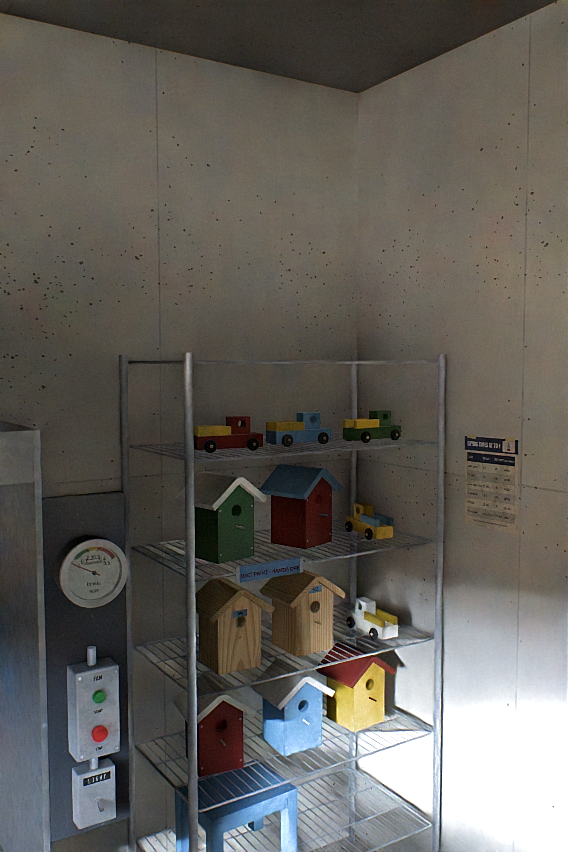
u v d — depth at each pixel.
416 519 2.736
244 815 2.372
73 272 2.387
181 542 2.636
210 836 2.307
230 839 2.813
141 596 2.572
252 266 2.714
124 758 1.489
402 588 2.814
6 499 1.542
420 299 2.672
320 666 2.365
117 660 1.469
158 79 2.492
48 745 1.410
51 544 1.389
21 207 2.295
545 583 2.283
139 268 2.498
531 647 2.336
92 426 2.449
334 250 2.893
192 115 2.561
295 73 2.702
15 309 2.304
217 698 2.333
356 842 3.063
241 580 2.194
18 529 1.473
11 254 2.288
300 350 2.841
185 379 2.065
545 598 2.285
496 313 2.394
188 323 2.600
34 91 2.294
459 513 2.561
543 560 2.285
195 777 2.148
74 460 2.425
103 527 1.438
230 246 2.665
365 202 2.896
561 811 2.269
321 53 2.528
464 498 2.539
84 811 1.416
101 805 1.414
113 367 2.473
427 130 2.610
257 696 2.836
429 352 2.646
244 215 2.686
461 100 2.477
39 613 1.386
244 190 2.680
